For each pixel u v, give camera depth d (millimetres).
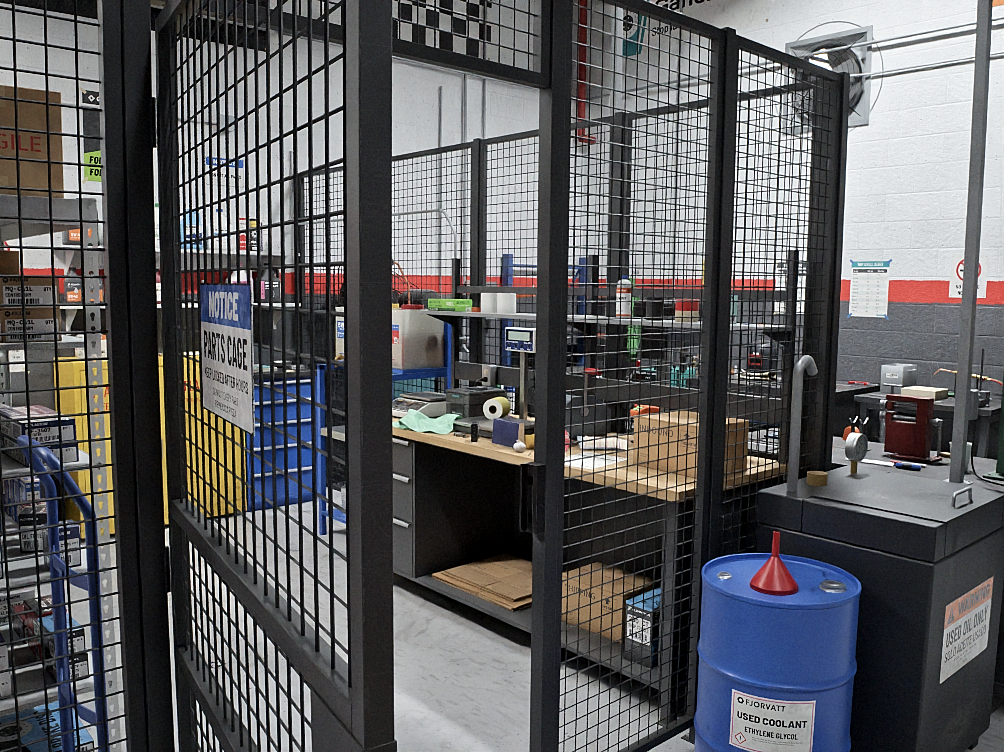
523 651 3758
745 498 3386
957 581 2619
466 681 3462
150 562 1625
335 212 845
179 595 1631
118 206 1537
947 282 6019
